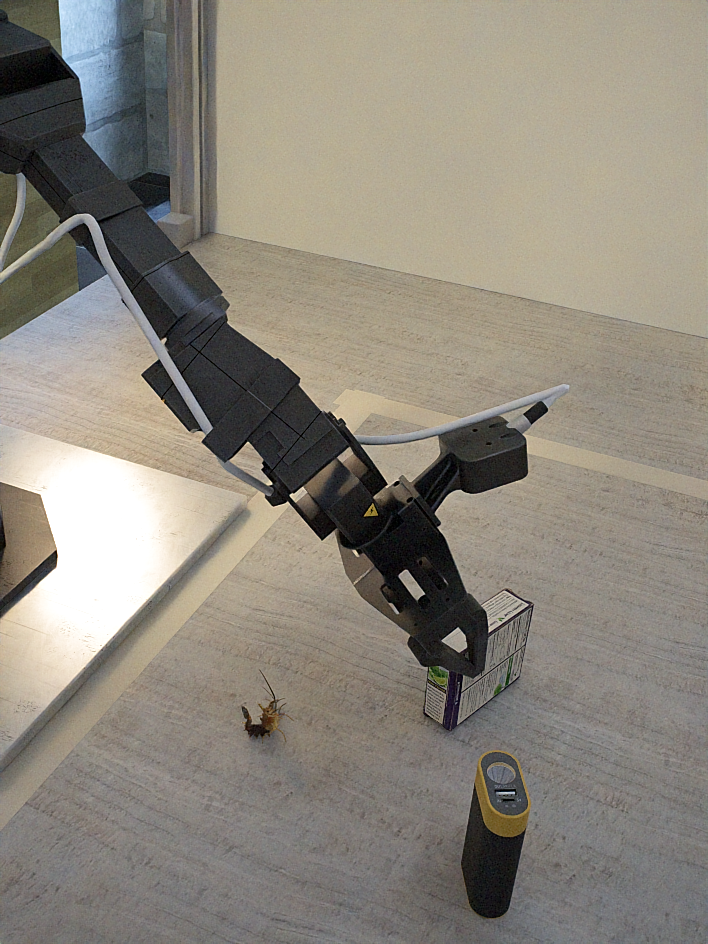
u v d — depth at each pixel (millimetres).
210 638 889
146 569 936
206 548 981
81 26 3497
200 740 798
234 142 1536
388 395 1237
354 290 1471
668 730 829
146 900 684
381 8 1368
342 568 974
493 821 642
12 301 2595
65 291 2780
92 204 657
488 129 1389
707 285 1373
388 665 874
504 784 656
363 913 685
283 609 924
